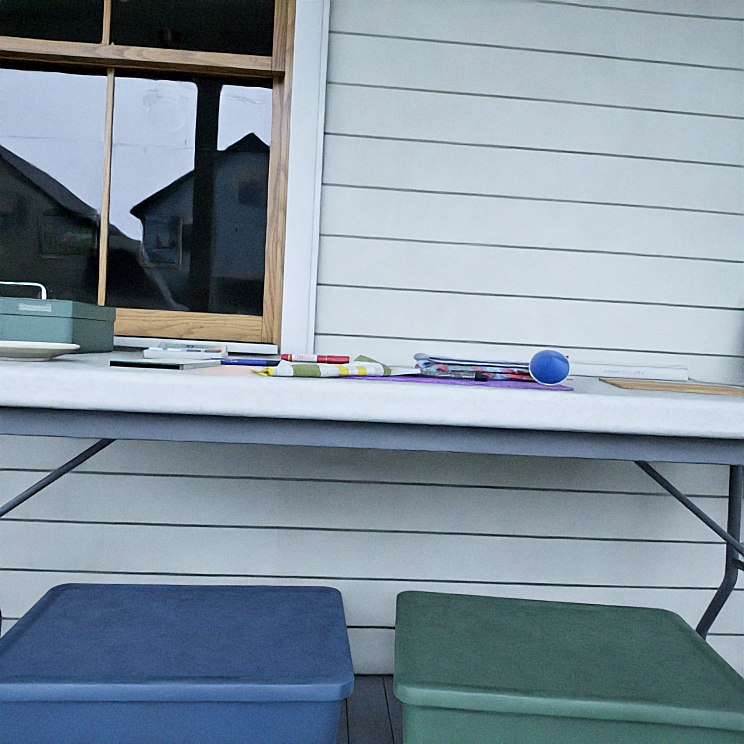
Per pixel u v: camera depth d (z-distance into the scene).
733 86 1.579
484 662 1.040
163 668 0.969
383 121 1.528
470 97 1.539
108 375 0.731
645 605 1.621
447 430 0.796
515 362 0.945
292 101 1.499
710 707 0.931
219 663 0.993
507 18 1.536
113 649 1.019
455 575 1.586
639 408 0.771
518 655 1.070
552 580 1.603
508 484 1.585
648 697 0.955
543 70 1.547
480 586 1.591
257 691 0.933
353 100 1.521
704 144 1.581
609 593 1.614
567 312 1.576
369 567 1.571
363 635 1.578
